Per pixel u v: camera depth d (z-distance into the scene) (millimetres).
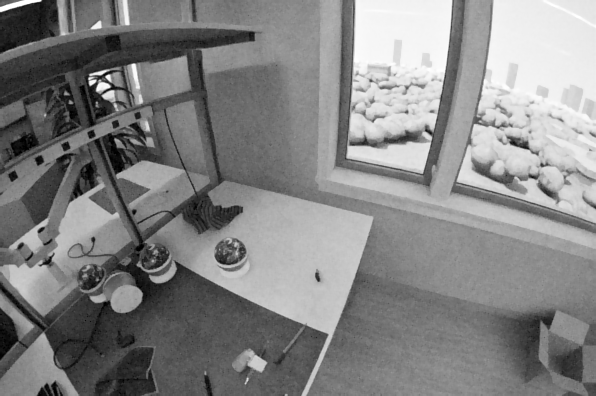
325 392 1063
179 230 1012
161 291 730
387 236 1407
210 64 1298
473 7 629
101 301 657
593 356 546
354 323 1425
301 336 614
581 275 815
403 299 1547
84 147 707
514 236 987
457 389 949
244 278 796
